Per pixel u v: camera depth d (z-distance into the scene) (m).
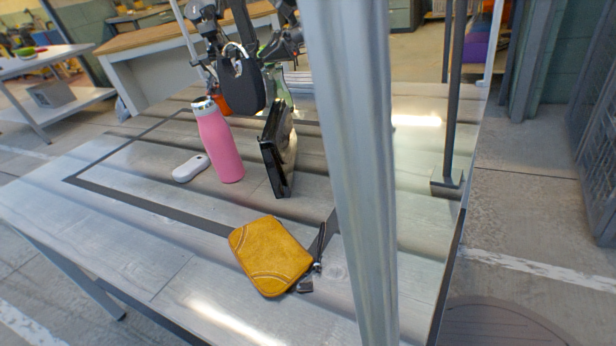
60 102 3.542
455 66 0.519
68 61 6.365
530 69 1.876
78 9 3.830
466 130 0.809
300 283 0.523
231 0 1.116
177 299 0.546
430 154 0.754
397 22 4.253
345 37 0.084
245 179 0.807
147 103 2.515
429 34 4.080
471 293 1.221
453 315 1.163
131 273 0.615
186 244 0.653
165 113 1.304
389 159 0.119
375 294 0.158
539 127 2.016
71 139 3.320
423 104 0.964
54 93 3.482
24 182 1.019
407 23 4.205
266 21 2.152
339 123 0.105
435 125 0.855
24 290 1.664
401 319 0.450
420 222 0.590
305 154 0.852
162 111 1.330
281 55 0.819
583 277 1.194
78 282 1.218
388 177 0.124
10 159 3.161
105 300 1.322
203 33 0.813
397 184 0.688
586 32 1.906
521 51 1.980
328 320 0.469
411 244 0.553
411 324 0.442
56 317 1.484
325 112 0.103
